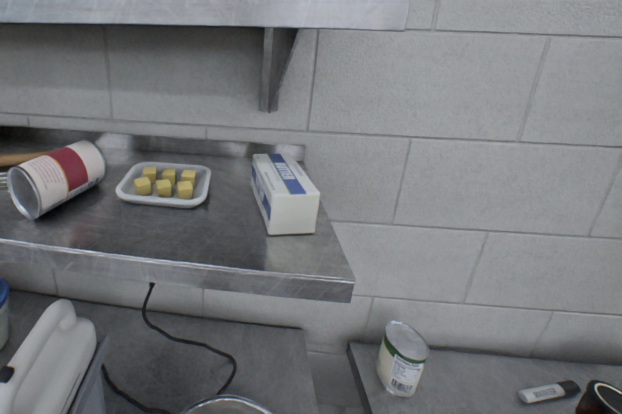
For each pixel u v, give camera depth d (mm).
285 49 353
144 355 601
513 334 612
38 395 342
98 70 563
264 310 670
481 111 501
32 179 350
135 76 558
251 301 667
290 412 510
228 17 241
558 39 457
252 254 326
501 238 557
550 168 511
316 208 350
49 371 369
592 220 527
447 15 469
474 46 476
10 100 603
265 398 531
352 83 515
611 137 485
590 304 573
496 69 480
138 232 357
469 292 597
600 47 452
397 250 590
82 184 407
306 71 519
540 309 589
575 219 530
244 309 675
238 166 535
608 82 464
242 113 552
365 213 576
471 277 587
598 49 454
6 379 304
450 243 572
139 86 562
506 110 495
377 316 639
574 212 527
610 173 501
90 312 691
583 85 470
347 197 572
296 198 344
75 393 388
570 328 592
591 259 547
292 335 649
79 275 708
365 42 495
